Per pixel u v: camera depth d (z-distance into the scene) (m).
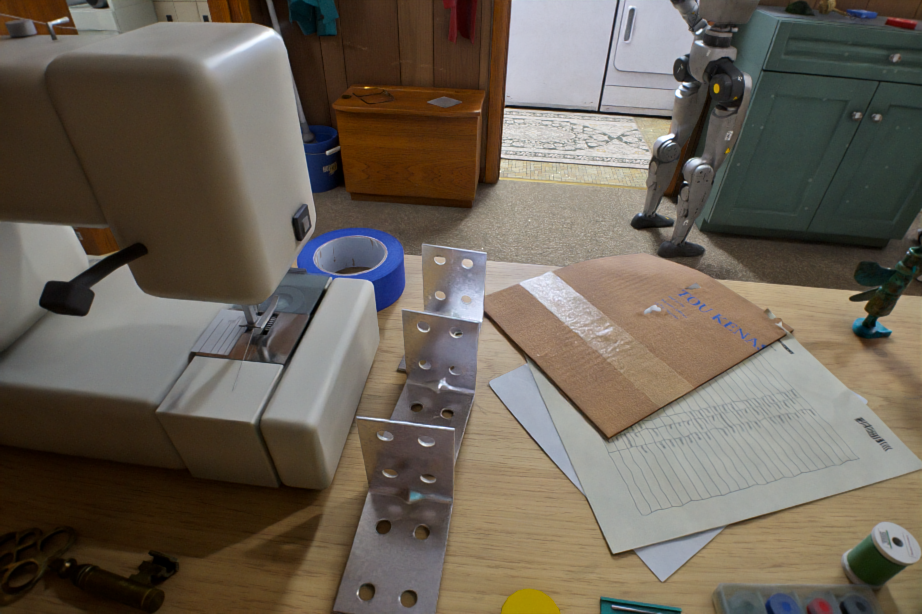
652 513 0.364
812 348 0.510
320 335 0.384
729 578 0.329
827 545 0.347
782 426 0.428
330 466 0.359
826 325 0.540
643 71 3.160
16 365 0.350
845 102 1.726
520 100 3.369
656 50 3.074
